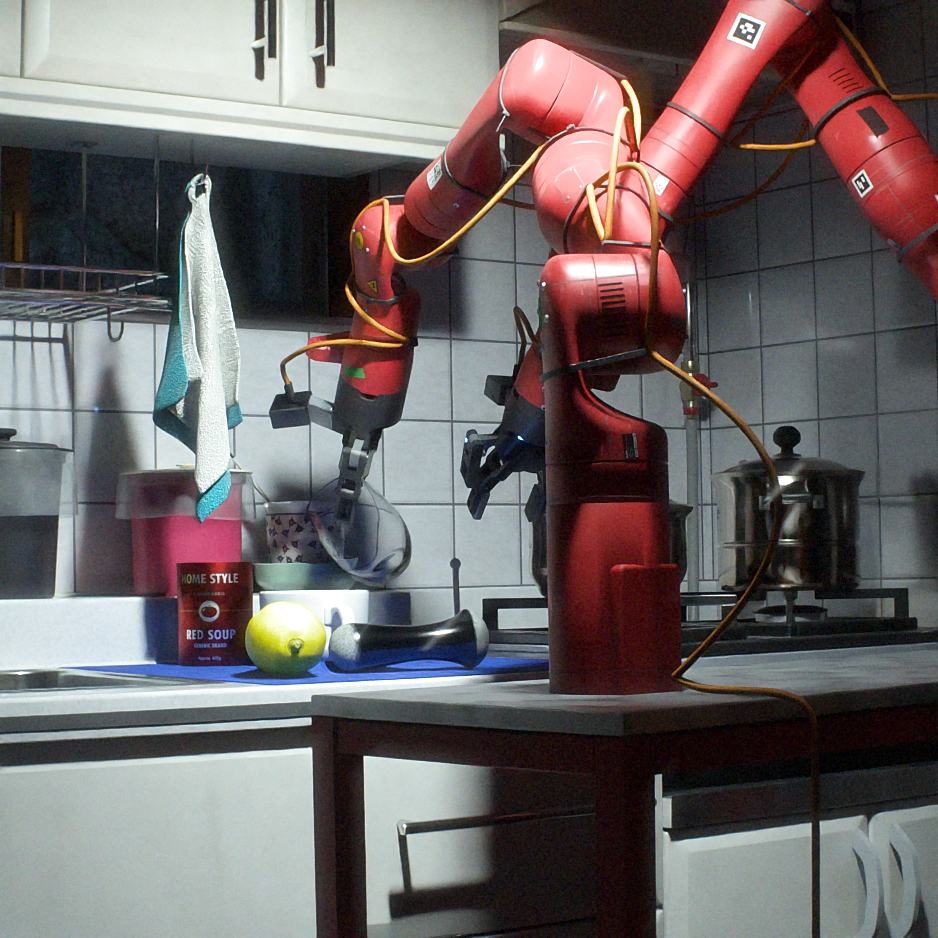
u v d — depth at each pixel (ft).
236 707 6.075
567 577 5.156
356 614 7.206
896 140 6.574
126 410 8.141
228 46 7.218
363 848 5.278
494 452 7.292
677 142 6.715
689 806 7.098
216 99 7.221
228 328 7.410
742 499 8.413
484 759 4.835
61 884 5.761
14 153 7.942
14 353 7.873
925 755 8.176
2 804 5.672
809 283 9.343
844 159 6.655
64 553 7.959
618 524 5.118
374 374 7.428
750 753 4.778
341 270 8.901
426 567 8.929
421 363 8.961
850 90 6.768
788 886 7.373
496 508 9.156
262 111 7.295
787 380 9.451
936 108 8.735
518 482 9.232
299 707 6.199
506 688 5.450
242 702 6.092
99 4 6.931
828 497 8.347
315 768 5.289
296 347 8.604
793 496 8.153
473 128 6.556
